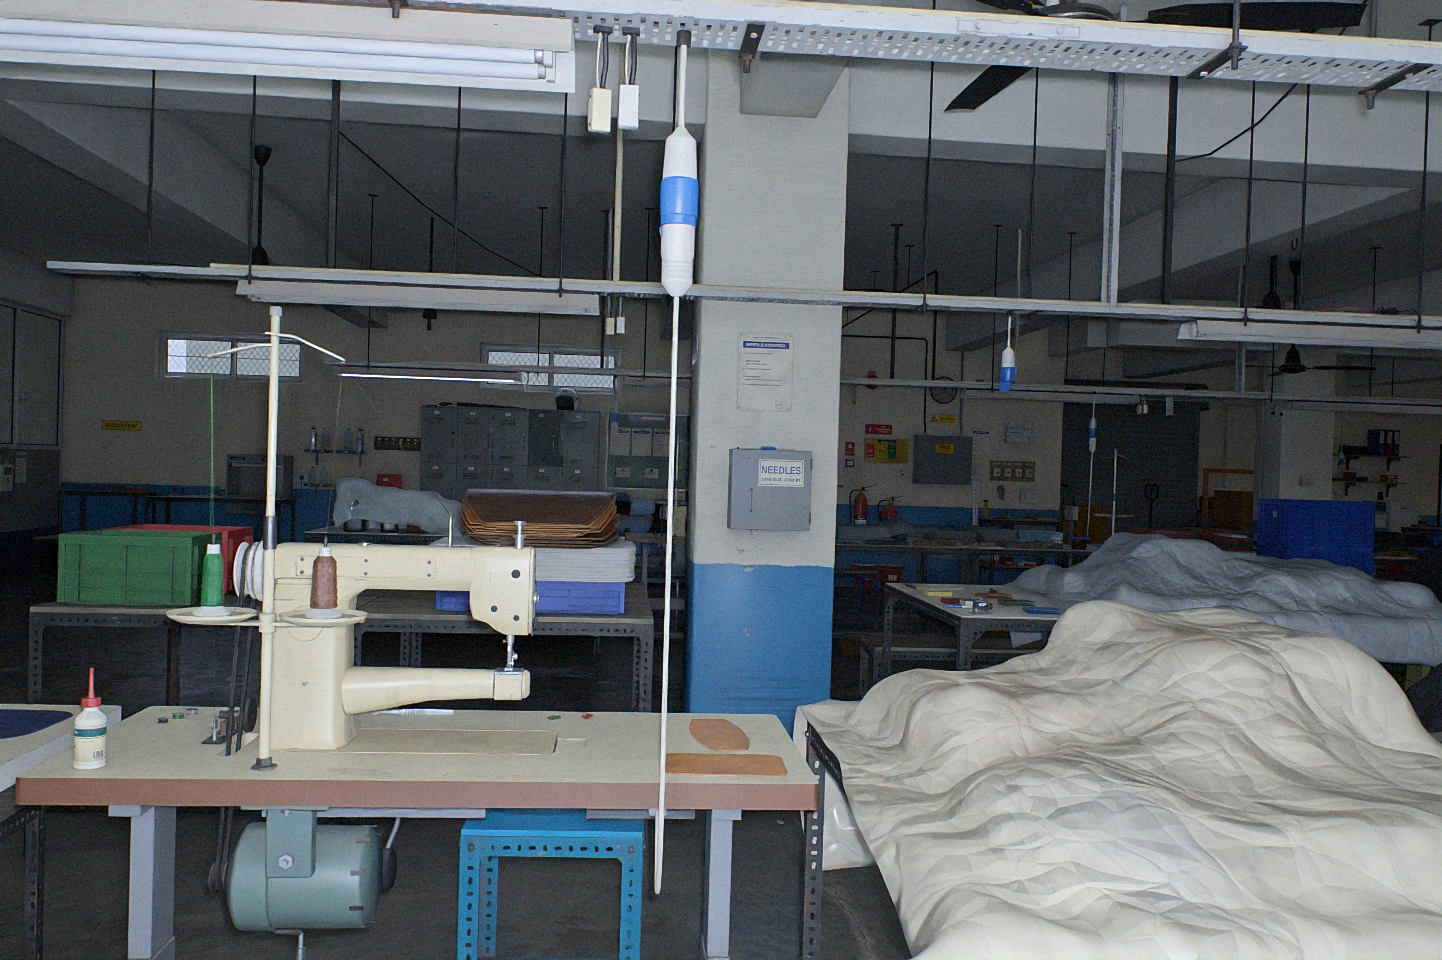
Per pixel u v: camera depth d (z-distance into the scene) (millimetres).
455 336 12993
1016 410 13522
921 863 1482
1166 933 1245
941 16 1771
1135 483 16346
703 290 4548
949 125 4910
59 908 3340
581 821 2506
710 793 1901
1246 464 16516
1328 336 4729
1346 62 1843
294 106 4721
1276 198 6718
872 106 4869
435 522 8013
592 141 6896
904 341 13404
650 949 3181
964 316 12738
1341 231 6537
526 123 4859
